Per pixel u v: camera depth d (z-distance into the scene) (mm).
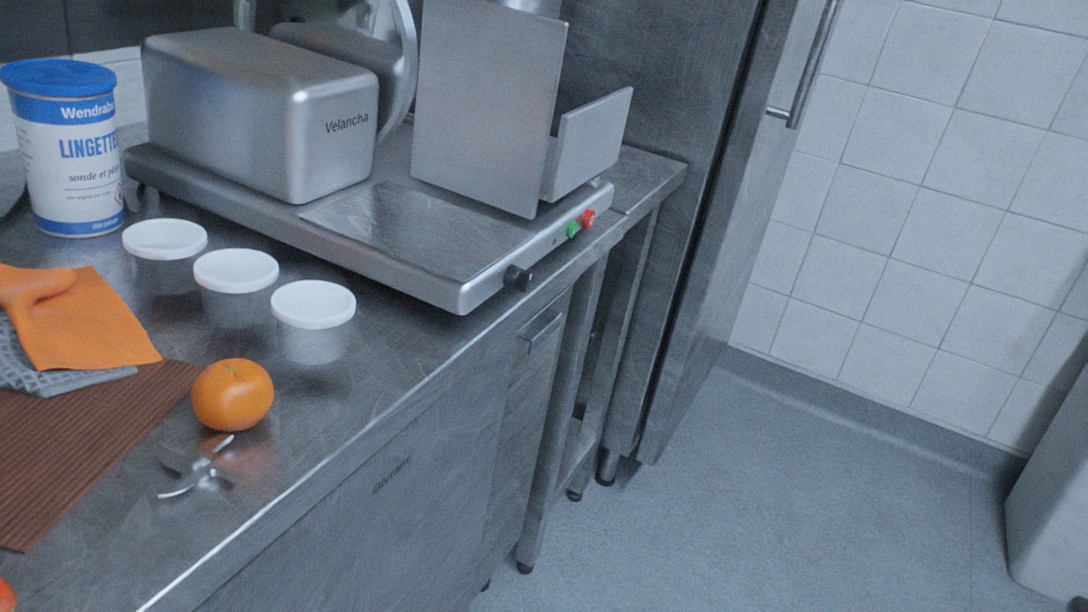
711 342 1960
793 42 1415
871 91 1961
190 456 601
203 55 867
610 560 1721
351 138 918
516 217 972
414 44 927
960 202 1968
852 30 1928
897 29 1885
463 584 1125
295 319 707
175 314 778
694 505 1917
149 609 502
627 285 1566
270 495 595
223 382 621
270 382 652
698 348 1769
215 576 554
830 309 2219
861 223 2092
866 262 2125
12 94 794
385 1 920
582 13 1468
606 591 1646
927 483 2149
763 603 1689
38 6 1022
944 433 2215
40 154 818
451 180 975
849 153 2039
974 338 2078
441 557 995
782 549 1838
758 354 2370
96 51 1113
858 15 1910
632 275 1552
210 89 866
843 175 2066
